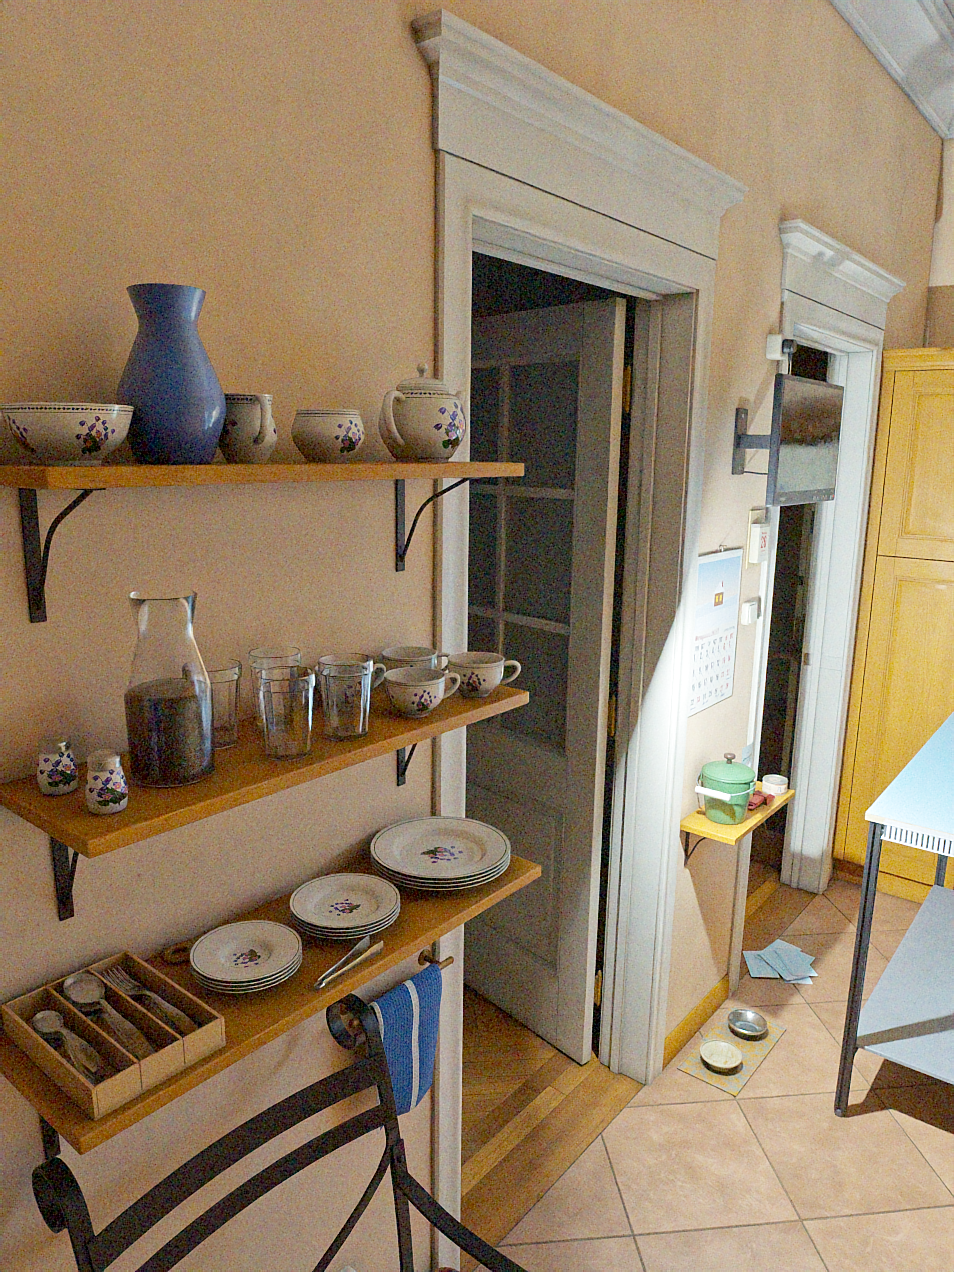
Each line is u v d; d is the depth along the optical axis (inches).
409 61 52.06
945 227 144.72
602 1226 82.32
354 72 49.06
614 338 87.13
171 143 41.40
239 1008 42.76
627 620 93.53
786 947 128.60
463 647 63.04
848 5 101.54
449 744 63.63
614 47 67.96
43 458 34.95
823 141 103.24
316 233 48.70
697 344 84.35
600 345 88.55
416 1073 62.24
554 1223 82.62
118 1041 39.85
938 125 137.83
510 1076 102.56
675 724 92.26
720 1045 106.42
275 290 47.17
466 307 58.20
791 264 99.37
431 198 55.11
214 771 41.44
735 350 92.21
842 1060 95.10
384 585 56.82
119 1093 35.97
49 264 37.93
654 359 86.54
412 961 64.57
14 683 39.40
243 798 39.48
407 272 54.45
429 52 52.47
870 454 132.66
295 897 50.80
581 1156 90.76
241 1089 53.34
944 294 146.40
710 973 112.60
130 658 43.69
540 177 62.37
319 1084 50.76
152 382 37.06
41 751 37.87
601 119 64.42
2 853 40.02
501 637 106.06
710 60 79.84
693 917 105.34
